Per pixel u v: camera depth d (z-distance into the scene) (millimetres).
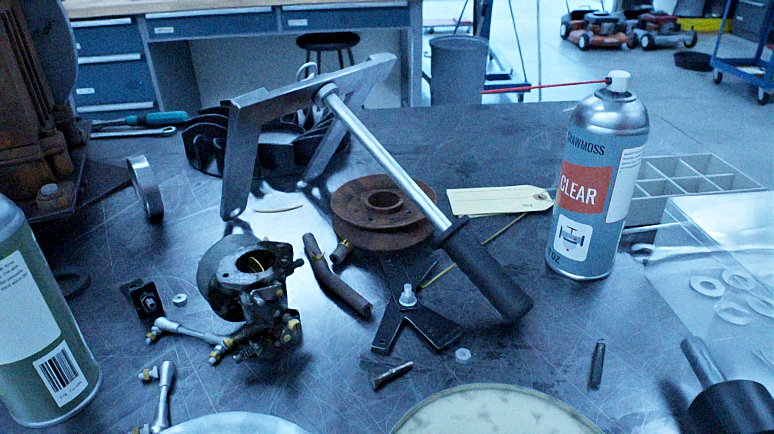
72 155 625
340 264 484
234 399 350
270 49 2963
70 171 546
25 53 515
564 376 362
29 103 507
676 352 377
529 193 589
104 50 2256
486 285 397
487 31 3227
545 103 871
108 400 349
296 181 634
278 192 610
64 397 327
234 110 384
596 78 4043
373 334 403
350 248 491
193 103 2913
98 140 770
